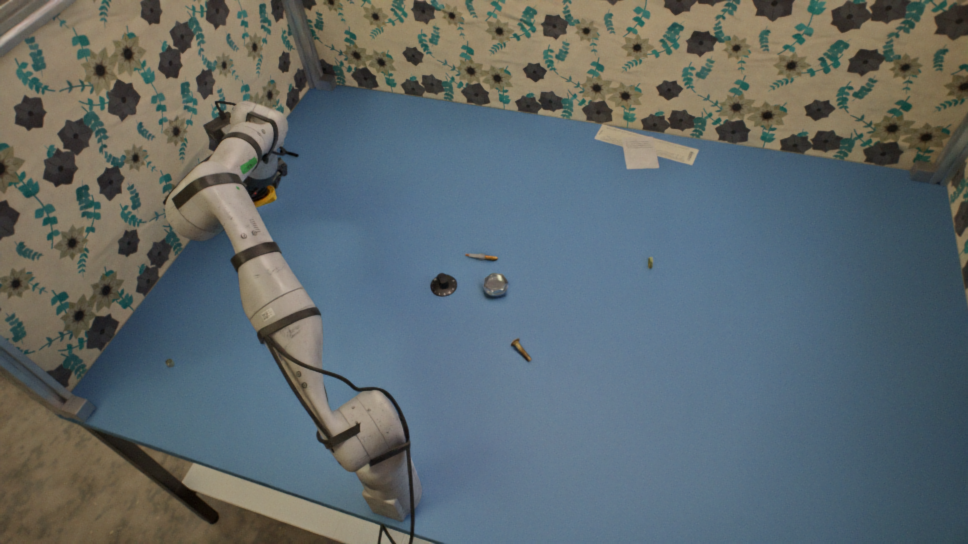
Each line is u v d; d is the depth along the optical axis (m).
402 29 1.740
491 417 1.241
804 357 1.277
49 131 1.173
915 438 1.159
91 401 1.323
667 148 1.690
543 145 1.732
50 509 1.963
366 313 1.418
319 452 1.219
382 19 1.736
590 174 1.648
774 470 1.140
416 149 1.757
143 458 1.536
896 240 1.447
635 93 1.662
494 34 1.660
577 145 1.722
